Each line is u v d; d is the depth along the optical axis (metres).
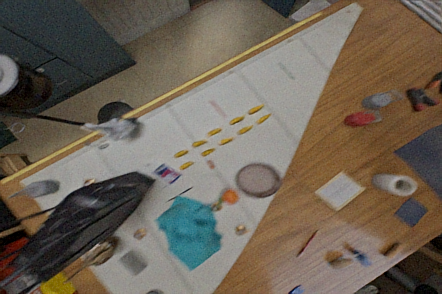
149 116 0.444
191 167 0.425
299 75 0.460
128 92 1.293
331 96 0.452
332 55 0.468
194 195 0.416
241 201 0.414
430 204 0.413
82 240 0.241
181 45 1.348
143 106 0.448
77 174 0.423
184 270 0.392
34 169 0.425
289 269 0.393
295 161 0.428
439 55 0.469
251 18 1.382
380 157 0.429
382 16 0.486
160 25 1.363
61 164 0.426
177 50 1.342
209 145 0.433
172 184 0.419
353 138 0.436
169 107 0.447
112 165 0.426
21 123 1.253
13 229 0.848
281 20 1.380
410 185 0.376
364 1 0.493
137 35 1.336
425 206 0.413
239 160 0.428
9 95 0.527
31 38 0.797
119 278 0.390
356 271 0.392
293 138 0.436
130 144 0.433
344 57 0.468
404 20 0.484
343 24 0.482
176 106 0.448
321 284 0.389
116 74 1.313
